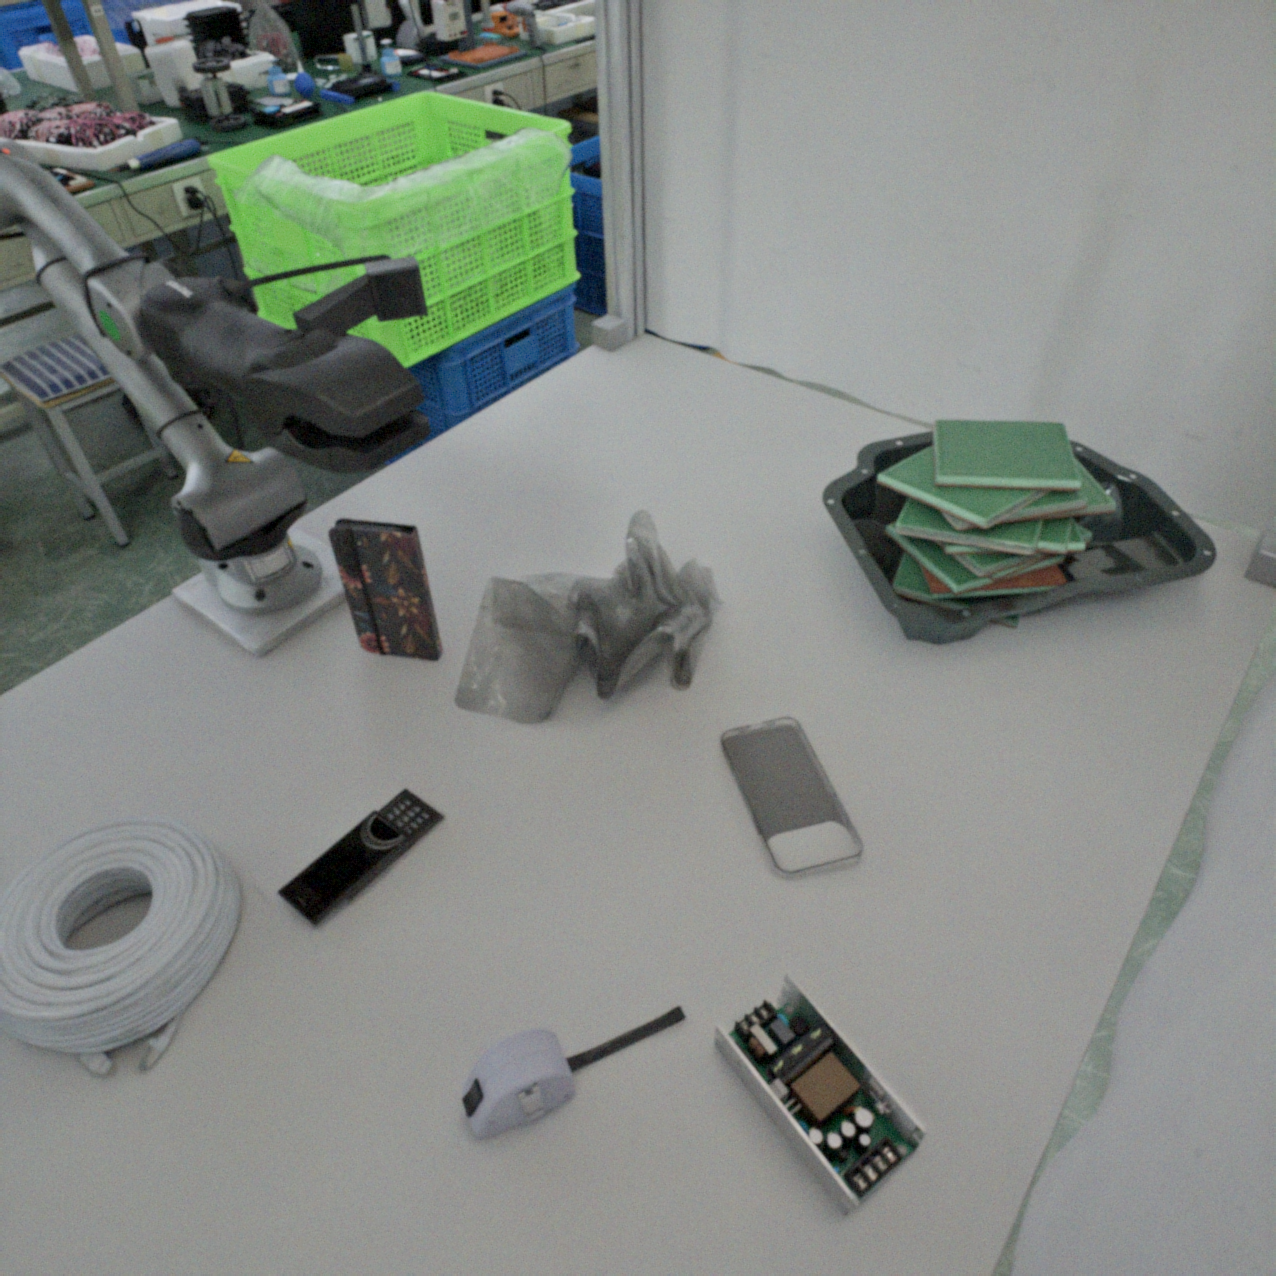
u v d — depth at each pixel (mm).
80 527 2578
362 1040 640
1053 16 878
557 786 794
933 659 894
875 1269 538
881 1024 641
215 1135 598
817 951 680
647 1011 651
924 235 1064
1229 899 498
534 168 2232
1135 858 731
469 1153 587
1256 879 469
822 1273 537
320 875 716
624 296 1337
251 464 892
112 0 4387
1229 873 522
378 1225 559
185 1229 560
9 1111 611
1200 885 666
